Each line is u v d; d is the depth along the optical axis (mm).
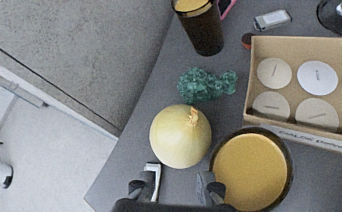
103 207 285
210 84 213
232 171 104
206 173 94
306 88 101
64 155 1781
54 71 273
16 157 2554
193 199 183
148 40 367
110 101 343
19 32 235
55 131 2114
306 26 112
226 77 198
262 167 84
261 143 92
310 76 97
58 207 1472
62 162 1750
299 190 80
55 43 264
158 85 323
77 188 1434
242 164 99
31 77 259
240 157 103
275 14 154
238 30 218
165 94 302
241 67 198
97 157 1449
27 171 2149
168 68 320
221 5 231
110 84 334
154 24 369
